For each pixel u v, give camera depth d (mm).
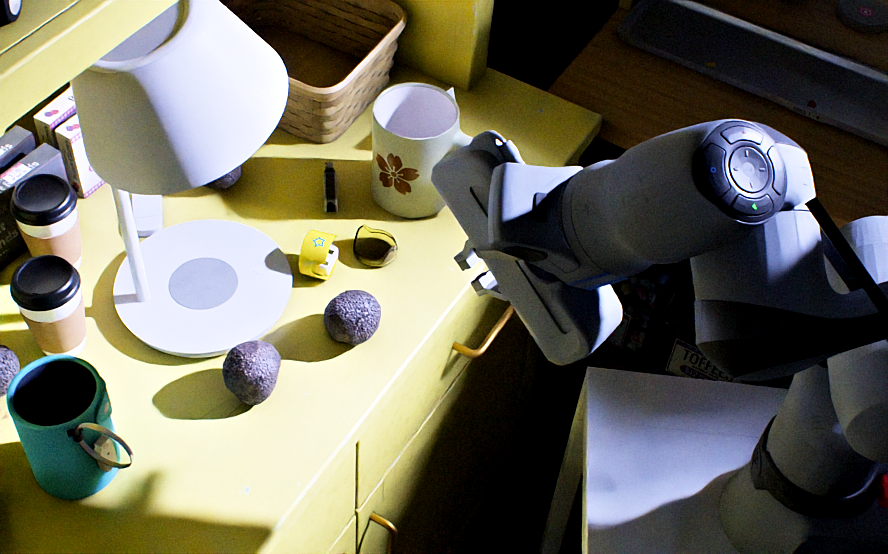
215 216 1296
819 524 1168
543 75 2282
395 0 1433
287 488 1069
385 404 1169
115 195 1068
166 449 1089
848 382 965
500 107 1455
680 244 757
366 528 1360
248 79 966
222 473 1075
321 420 1122
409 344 1192
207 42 930
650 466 1313
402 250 1279
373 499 1332
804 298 787
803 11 1674
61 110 1260
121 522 1035
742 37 1615
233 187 1328
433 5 1405
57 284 1077
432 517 1682
